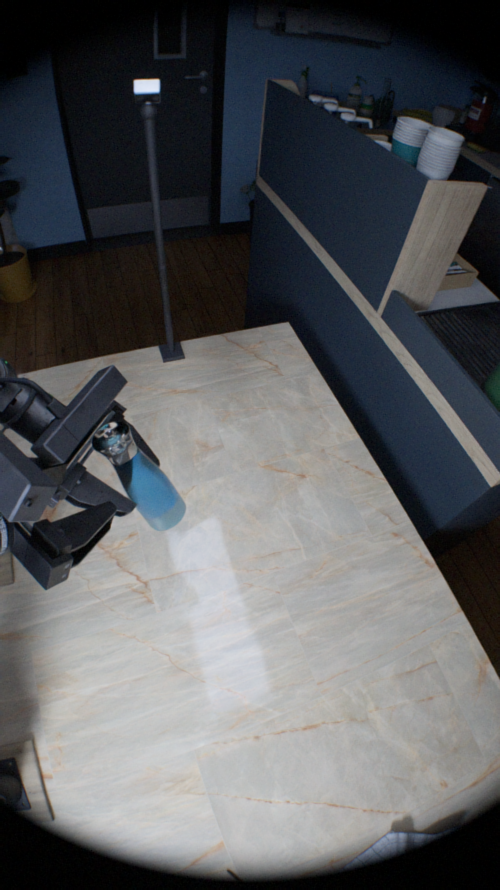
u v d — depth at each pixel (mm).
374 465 889
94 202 2508
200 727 576
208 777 536
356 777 547
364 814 514
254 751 562
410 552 774
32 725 549
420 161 746
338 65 2126
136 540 744
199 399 958
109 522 367
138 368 1001
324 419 954
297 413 958
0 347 2043
